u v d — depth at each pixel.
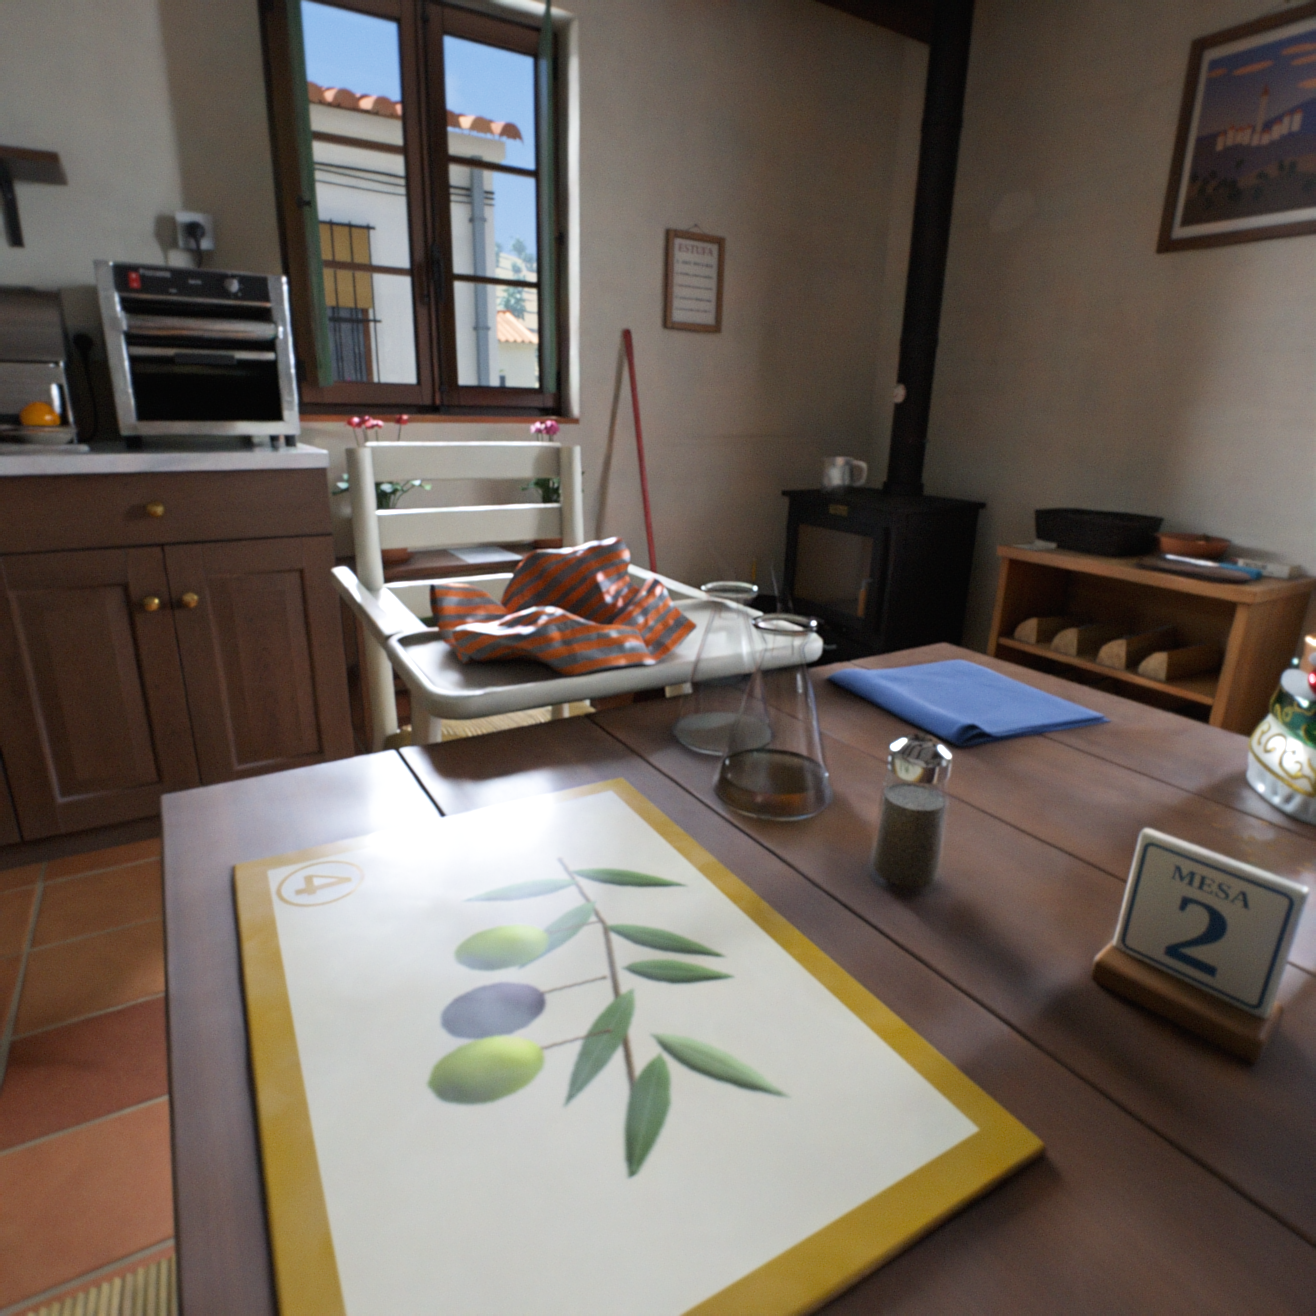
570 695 0.655
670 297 2.724
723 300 2.866
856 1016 0.343
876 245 3.165
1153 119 2.301
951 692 0.752
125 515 1.611
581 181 2.480
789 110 2.801
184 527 1.673
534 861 0.455
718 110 2.659
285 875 0.434
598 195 2.521
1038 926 0.414
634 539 2.937
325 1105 0.292
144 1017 1.322
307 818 0.504
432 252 2.370
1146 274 2.383
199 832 0.484
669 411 2.869
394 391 2.442
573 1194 0.261
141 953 1.477
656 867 0.452
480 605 0.773
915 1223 0.254
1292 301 2.084
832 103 2.886
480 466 1.114
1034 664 2.735
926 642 2.805
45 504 1.535
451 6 2.280
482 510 1.126
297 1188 0.260
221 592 1.748
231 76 1.950
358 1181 0.263
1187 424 2.349
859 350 3.264
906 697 0.711
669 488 2.956
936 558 2.713
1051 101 2.548
